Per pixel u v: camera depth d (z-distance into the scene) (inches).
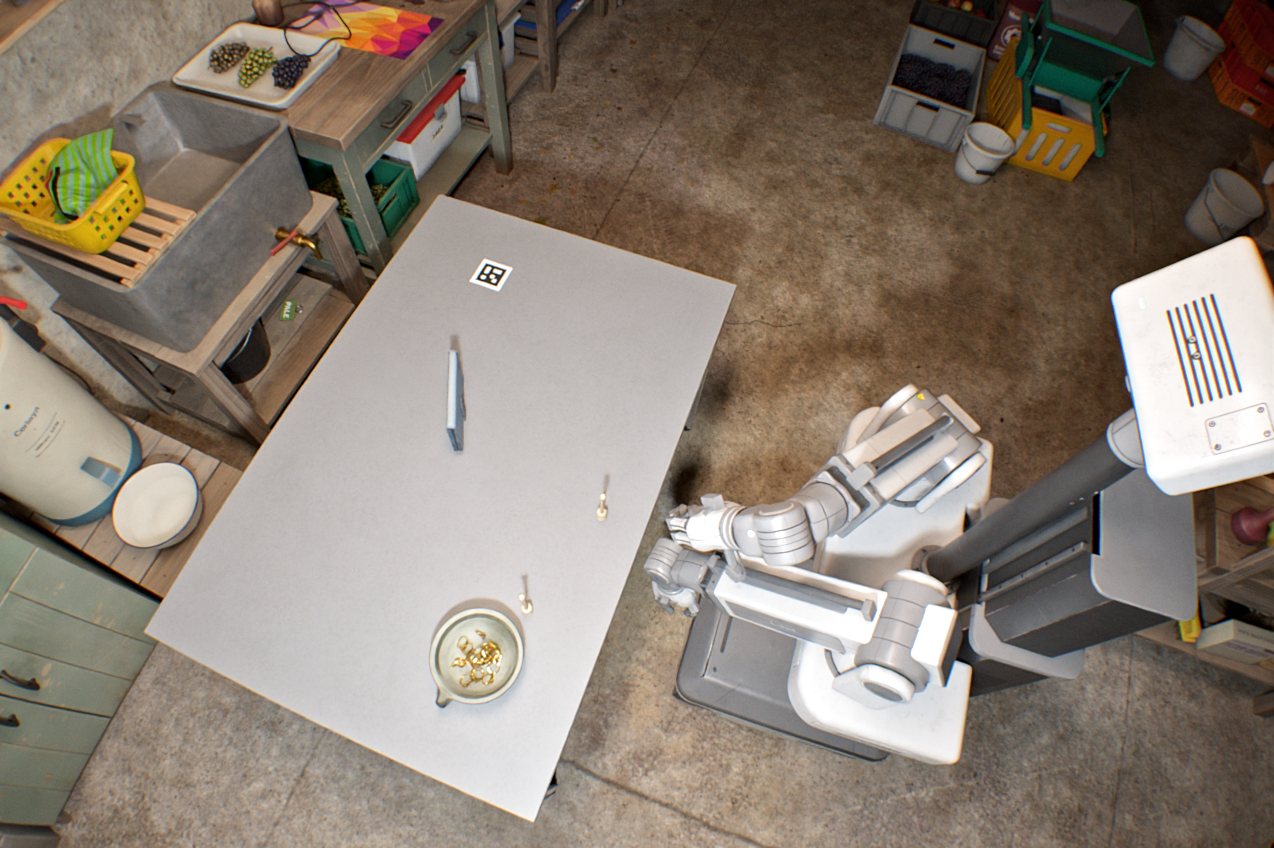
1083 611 31.53
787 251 101.59
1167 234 108.67
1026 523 32.95
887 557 43.83
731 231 103.11
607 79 120.23
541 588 48.26
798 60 125.82
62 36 54.62
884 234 104.22
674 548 46.32
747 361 91.72
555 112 115.17
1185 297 22.01
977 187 110.84
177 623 45.81
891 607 35.79
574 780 66.68
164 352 62.19
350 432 53.63
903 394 42.10
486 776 42.27
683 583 44.86
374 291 60.48
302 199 69.21
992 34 127.79
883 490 34.22
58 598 52.84
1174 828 64.40
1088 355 94.78
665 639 73.74
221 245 60.49
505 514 50.83
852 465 34.47
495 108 95.94
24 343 51.74
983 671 41.44
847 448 47.94
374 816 64.13
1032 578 35.13
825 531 32.30
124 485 62.88
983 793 66.78
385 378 56.15
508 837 63.88
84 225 49.36
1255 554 46.36
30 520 70.57
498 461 52.90
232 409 69.02
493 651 45.49
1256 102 133.05
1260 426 18.36
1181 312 21.95
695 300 61.30
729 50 126.30
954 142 112.70
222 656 44.94
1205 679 72.49
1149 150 120.09
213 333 63.40
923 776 67.61
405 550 49.21
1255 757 67.64
